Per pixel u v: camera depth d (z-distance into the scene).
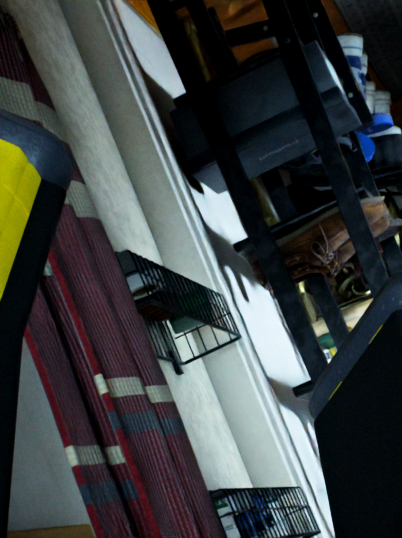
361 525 0.138
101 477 1.085
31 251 0.122
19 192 0.126
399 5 3.427
